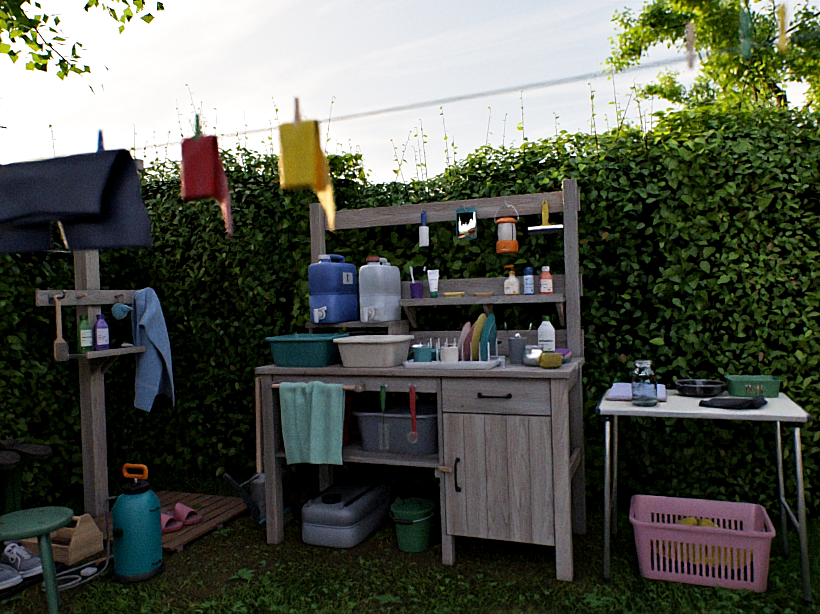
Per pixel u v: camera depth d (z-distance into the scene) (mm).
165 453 4411
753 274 3129
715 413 2381
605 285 3473
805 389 2883
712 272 3099
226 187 1372
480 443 2713
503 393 2670
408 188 3897
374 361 2907
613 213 3210
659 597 2435
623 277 3441
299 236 3914
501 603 2422
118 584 2707
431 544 3015
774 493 3097
